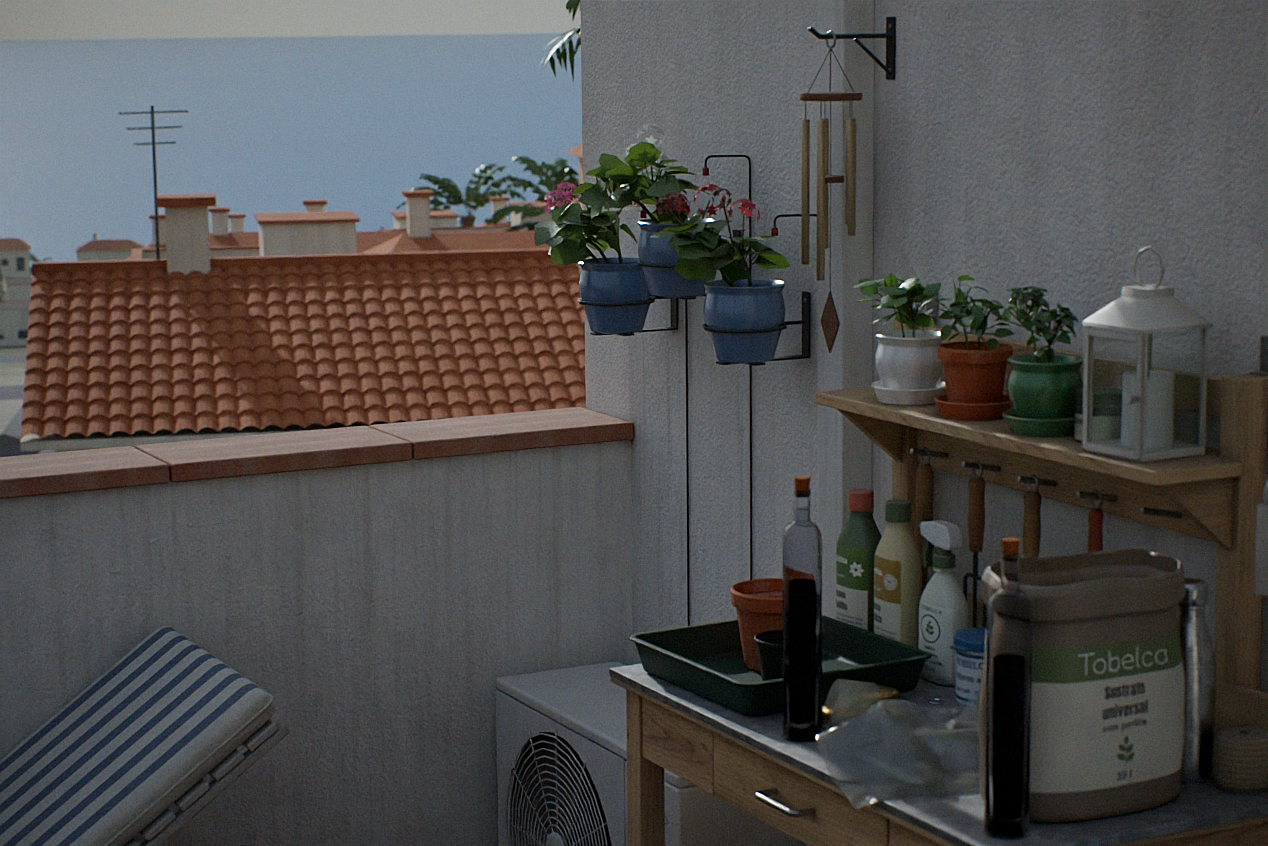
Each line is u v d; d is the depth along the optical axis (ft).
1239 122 11.055
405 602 15.926
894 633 12.717
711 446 15.544
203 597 15.312
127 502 15.015
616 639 16.656
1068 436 11.617
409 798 16.124
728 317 14.016
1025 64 12.394
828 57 13.619
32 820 13.692
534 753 15.537
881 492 13.870
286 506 15.476
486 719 16.298
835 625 12.973
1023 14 12.376
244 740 13.454
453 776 16.245
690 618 15.971
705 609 15.785
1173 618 10.414
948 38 12.955
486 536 16.122
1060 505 12.434
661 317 15.988
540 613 16.373
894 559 12.667
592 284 15.425
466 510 16.033
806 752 11.302
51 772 14.078
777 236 14.635
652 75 15.831
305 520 15.545
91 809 13.390
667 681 12.540
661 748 12.554
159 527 15.126
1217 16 11.126
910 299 12.740
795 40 14.283
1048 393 11.569
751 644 12.636
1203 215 11.316
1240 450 10.915
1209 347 11.353
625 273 15.384
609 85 16.364
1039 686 10.171
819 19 13.668
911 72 13.279
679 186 14.413
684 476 15.888
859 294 13.734
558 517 16.338
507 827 15.989
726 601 15.535
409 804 16.130
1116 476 10.940
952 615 12.317
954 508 13.254
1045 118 12.287
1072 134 12.109
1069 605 10.104
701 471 15.684
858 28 13.505
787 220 14.521
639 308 15.473
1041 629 10.153
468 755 16.274
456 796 16.275
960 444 12.896
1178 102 11.405
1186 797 10.594
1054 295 12.339
